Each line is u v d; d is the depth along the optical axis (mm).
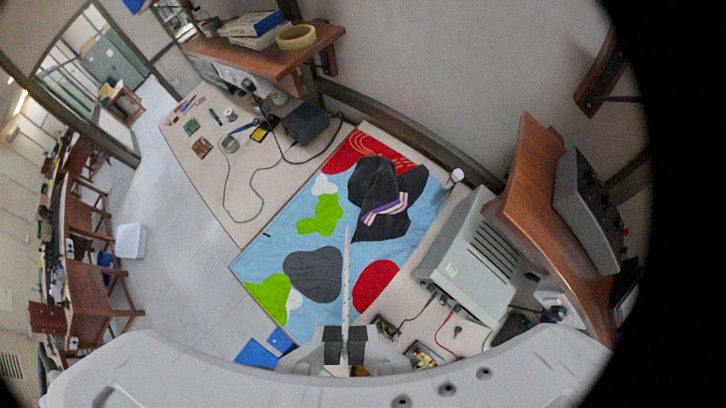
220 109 1047
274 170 788
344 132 775
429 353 350
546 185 154
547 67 118
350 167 634
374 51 439
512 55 171
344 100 689
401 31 331
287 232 605
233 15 676
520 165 182
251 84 474
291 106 904
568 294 82
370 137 658
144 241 1819
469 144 423
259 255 598
